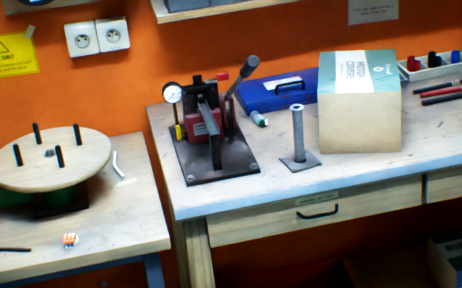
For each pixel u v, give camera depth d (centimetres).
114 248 190.8
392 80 198.5
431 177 202.1
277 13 236.3
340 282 257.8
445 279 252.8
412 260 275.5
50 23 223.4
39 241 196.1
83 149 206.4
